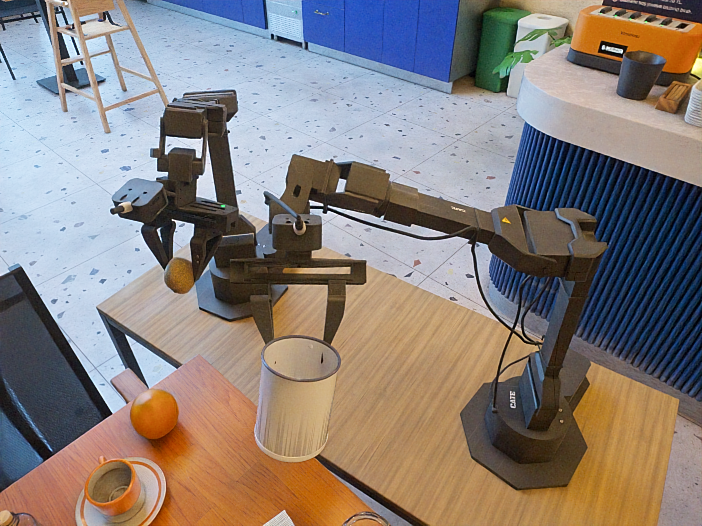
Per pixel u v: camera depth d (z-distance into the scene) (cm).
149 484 66.0
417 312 108.4
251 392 92.3
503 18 336.0
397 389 93.0
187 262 67.7
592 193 142.9
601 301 157.9
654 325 150.3
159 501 63.8
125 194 55.1
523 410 80.2
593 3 322.0
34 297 88.7
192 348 100.3
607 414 88.8
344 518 63.6
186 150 62.1
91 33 295.3
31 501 64.8
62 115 336.4
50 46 456.6
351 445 84.2
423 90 371.7
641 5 146.2
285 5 430.3
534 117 141.9
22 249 223.5
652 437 85.2
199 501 65.2
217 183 99.5
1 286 84.6
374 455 82.8
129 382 90.7
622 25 138.7
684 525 132.3
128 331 105.4
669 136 118.0
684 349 146.3
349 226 237.9
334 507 64.7
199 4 509.1
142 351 178.6
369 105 349.4
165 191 58.4
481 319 106.8
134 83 382.0
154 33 486.7
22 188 263.8
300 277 53.7
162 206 57.3
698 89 121.6
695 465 145.6
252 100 355.8
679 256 134.2
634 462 81.7
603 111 125.8
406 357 98.8
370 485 78.8
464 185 267.2
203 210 62.1
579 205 147.4
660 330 149.4
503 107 348.3
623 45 140.9
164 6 565.2
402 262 217.6
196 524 62.9
